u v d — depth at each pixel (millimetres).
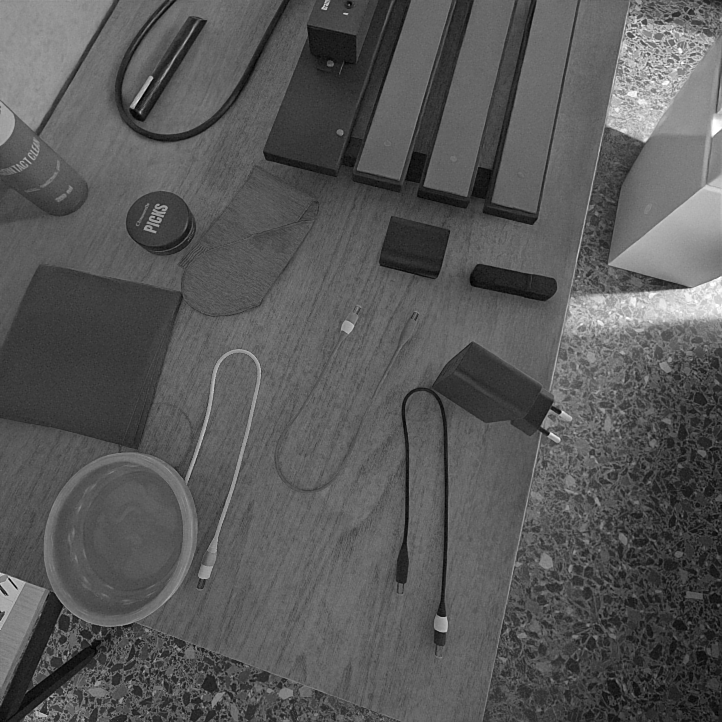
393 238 335
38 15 379
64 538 296
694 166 965
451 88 369
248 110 406
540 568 1092
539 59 377
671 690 1026
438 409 337
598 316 1260
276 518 316
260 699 1020
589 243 1318
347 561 309
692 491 1139
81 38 427
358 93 369
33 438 330
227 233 370
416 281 363
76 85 413
